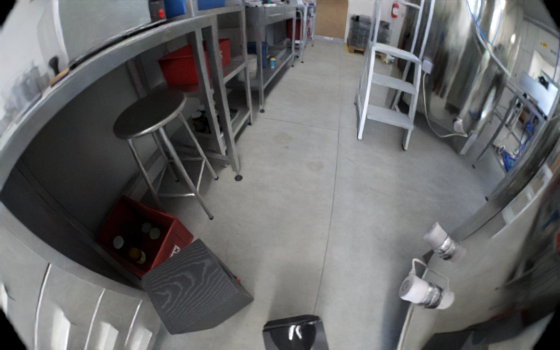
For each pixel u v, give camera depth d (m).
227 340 0.559
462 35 0.731
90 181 0.638
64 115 0.431
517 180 0.251
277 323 0.439
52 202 0.407
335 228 0.929
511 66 0.585
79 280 0.208
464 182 1.107
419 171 1.189
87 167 0.612
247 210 0.999
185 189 1.080
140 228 0.872
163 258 0.639
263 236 0.903
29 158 0.273
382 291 0.690
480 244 0.310
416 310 0.427
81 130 0.545
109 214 0.751
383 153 1.307
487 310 0.148
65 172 0.482
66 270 0.170
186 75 0.846
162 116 0.547
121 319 0.308
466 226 0.479
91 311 0.213
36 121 0.114
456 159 1.288
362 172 1.182
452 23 0.741
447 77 1.038
